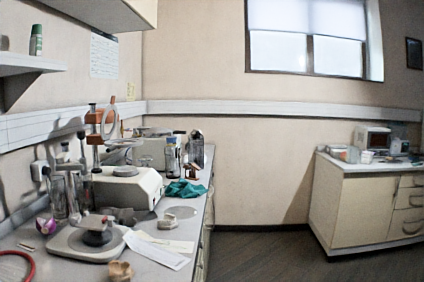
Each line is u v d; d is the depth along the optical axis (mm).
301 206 2426
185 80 2279
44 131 877
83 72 1260
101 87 1494
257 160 2370
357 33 2300
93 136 966
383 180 1691
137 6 1106
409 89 2140
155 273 600
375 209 1735
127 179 940
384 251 1883
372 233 1773
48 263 581
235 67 2233
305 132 2297
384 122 2224
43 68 640
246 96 2273
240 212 2470
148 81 2298
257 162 2373
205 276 1481
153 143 1445
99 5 976
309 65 2460
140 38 2173
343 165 1761
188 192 1125
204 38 2201
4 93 698
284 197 2419
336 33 2321
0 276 476
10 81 690
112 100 957
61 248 629
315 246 2139
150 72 2283
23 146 822
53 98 1010
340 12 2273
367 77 2435
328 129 2278
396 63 2105
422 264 1559
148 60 2264
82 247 648
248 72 2223
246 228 2483
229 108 2242
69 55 1104
